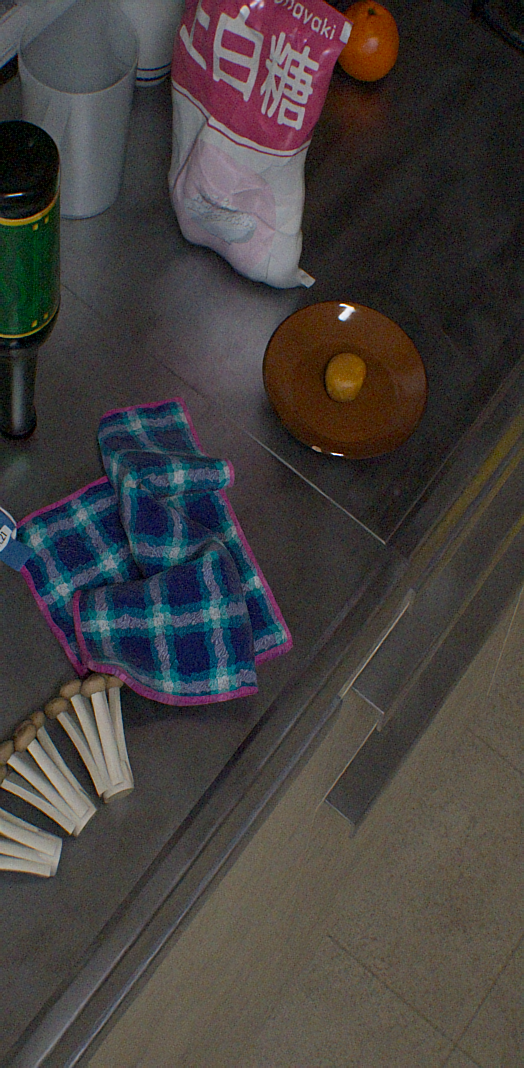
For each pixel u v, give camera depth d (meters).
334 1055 1.959
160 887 1.105
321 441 1.278
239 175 1.280
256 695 1.184
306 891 1.694
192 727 1.168
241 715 1.176
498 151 1.463
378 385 1.315
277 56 1.212
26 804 1.128
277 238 1.323
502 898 2.076
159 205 1.393
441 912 2.060
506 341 1.360
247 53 1.228
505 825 2.124
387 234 1.402
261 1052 1.953
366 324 1.333
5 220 1.083
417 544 1.253
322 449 1.262
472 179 1.443
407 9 1.541
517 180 1.448
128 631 1.172
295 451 1.287
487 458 1.301
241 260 1.346
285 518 1.257
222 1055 1.731
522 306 1.379
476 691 2.008
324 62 1.199
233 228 1.330
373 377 1.319
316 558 1.243
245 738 1.167
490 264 1.398
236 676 1.166
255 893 1.481
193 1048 1.584
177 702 1.163
